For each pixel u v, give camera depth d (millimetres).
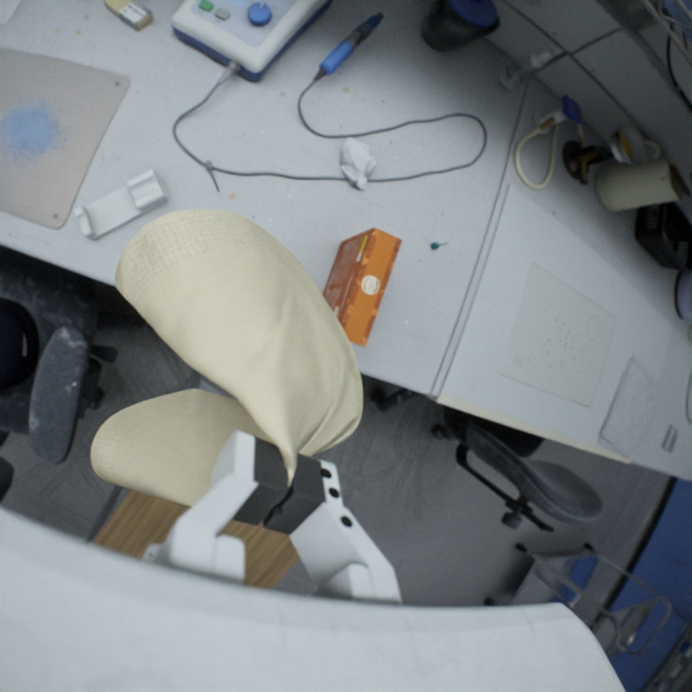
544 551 2017
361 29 441
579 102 581
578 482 893
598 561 1989
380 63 500
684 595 1842
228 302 106
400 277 559
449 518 1720
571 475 937
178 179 451
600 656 72
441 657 57
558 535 2032
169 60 417
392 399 1405
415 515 1656
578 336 681
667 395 849
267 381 97
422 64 519
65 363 517
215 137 456
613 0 363
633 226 711
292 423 96
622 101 503
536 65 477
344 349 173
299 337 121
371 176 524
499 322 616
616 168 606
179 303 104
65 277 674
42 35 347
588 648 75
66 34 360
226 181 470
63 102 382
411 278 564
